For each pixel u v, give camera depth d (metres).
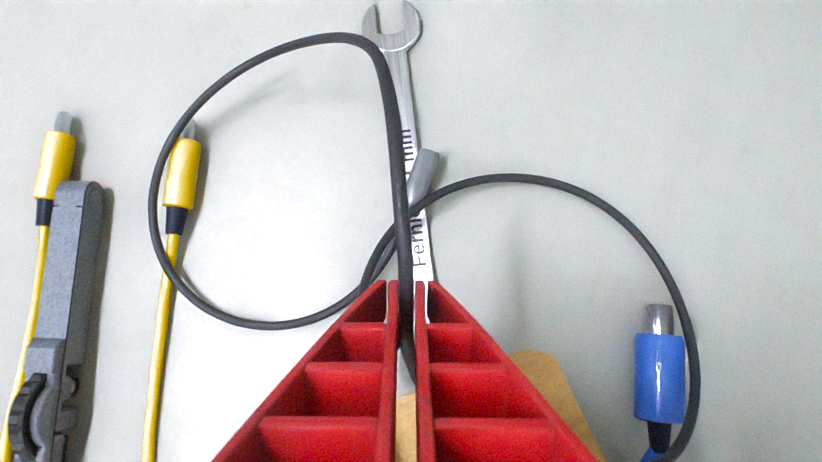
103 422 0.218
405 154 0.225
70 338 0.213
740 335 0.210
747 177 0.220
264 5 0.245
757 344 0.210
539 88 0.231
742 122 0.224
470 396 0.094
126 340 0.223
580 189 0.219
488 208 0.224
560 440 0.077
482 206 0.224
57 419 0.207
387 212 0.226
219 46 0.243
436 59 0.236
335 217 0.227
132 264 0.228
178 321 0.223
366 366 0.093
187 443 0.215
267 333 0.220
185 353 0.221
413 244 0.219
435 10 0.240
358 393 0.094
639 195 0.222
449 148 0.229
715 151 0.223
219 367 0.219
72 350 0.214
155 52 0.244
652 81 0.229
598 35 0.234
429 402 0.083
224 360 0.220
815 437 0.203
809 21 0.230
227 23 0.244
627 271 0.217
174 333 0.222
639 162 0.224
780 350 0.209
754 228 0.217
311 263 0.224
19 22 0.250
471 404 0.095
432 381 0.093
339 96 0.236
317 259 0.224
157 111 0.239
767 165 0.221
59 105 0.242
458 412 0.096
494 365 0.094
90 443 0.217
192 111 0.221
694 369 0.194
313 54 0.240
